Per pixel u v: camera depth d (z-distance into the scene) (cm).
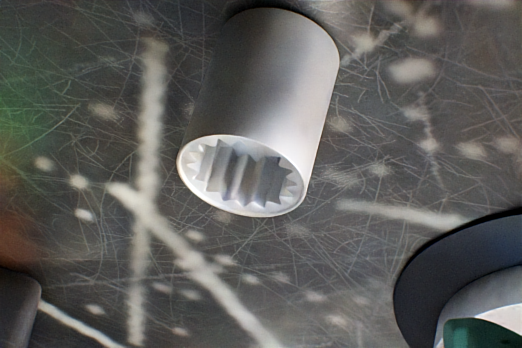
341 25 28.2
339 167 32.9
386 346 40.8
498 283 33.4
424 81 29.1
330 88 28.2
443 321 35.5
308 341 41.8
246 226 36.5
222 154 28.6
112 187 36.6
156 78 31.6
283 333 41.8
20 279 41.9
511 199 32.2
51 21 30.6
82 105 33.4
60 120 34.3
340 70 29.5
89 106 33.3
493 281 33.7
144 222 37.8
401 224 34.4
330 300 39.1
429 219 33.9
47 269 42.1
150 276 40.7
